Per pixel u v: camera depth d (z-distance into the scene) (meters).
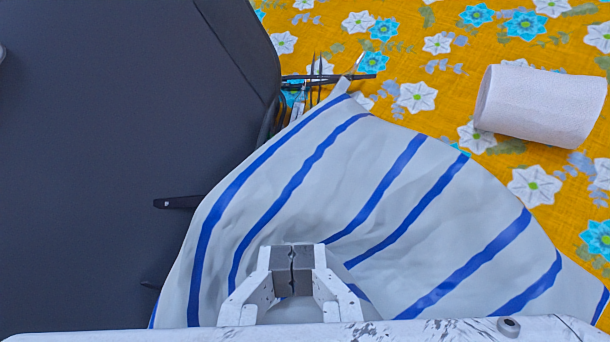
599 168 0.257
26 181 0.131
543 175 0.264
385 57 0.340
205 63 0.211
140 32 0.170
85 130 0.149
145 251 0.178
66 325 0.146
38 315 0.136
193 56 0.202
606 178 0.253
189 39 0.198
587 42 0.299
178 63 0.192
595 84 0.223
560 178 0.260
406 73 0.327
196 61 0.204
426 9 0.353
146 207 0.178
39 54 0.132
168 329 0.103
